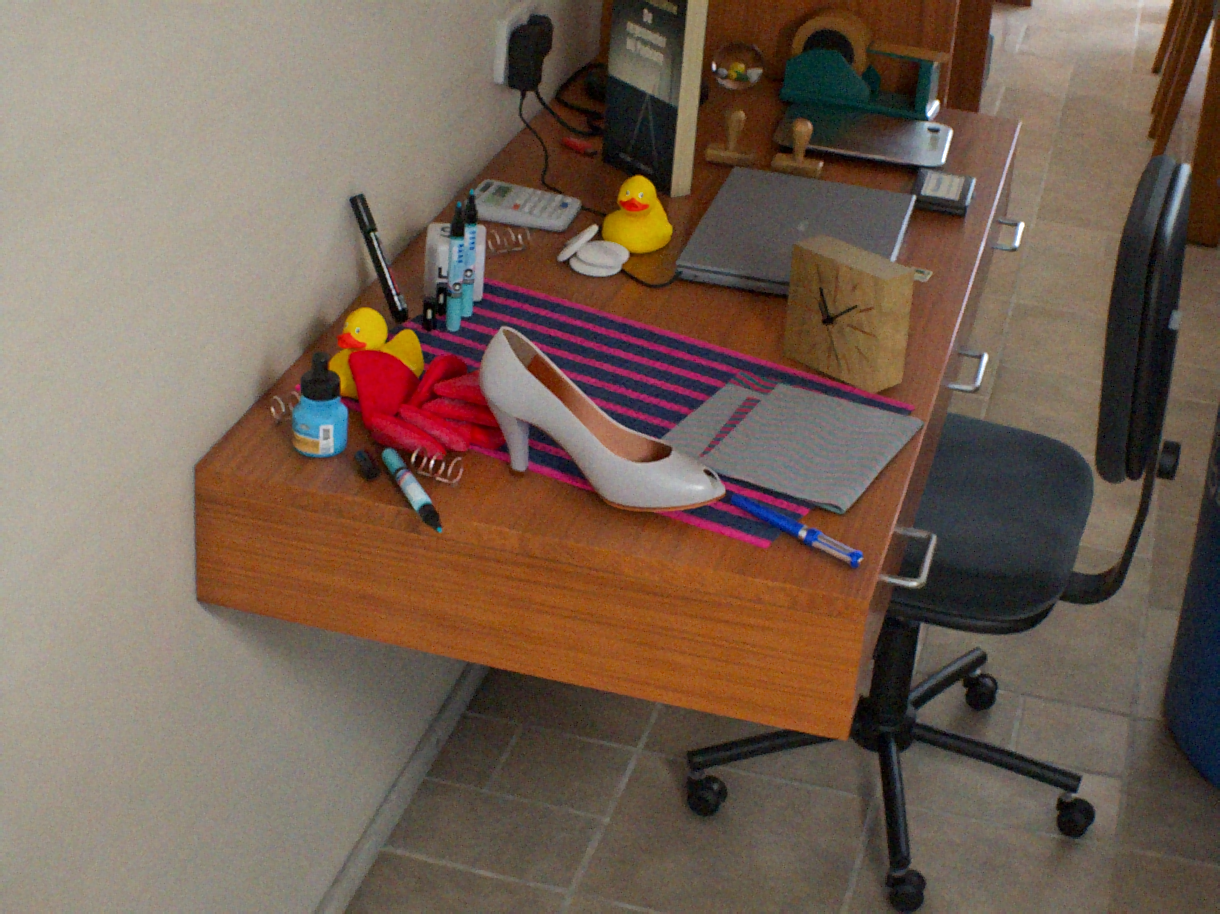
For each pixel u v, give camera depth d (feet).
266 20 6.306
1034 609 8.379
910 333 7.629
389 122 7.560
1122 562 8.753
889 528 6.375
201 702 6.815
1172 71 17.802
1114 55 20.281
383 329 6.823
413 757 9.344
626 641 6.265
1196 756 9.866
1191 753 9.906
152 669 6.376
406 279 7.728
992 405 13.240
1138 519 8.652
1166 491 12.399
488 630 6.375
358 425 6.711
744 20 10.029
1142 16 21.670
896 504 6.508
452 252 7.212
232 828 7.297
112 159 5.495
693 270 7.858
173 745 6.643
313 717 7.950
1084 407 13.314
